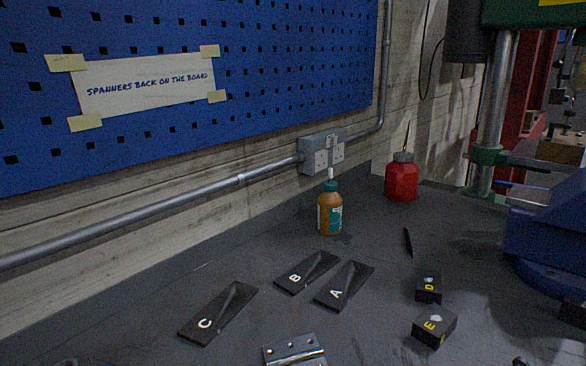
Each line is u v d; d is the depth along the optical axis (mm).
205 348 477
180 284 604
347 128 978
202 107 561
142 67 472
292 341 485
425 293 559
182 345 481
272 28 674
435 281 579
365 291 591
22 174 394
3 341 438
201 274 631
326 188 733
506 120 1372
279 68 679
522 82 1302
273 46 686
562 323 526
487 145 1145
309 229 786
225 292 574
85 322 500
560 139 990
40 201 432
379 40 1010
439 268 655
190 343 485
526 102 1341
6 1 363
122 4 435
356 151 1049
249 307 553
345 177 1011
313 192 894
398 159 908
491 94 1095
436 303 559
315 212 866
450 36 1093
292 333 504
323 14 750
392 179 917
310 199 890
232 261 669
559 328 516
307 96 766
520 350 478
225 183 632
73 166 431
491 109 1107
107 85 441
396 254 696
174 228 598
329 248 713
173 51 502
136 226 542
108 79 441
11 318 444
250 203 732
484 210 875
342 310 548
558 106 2859
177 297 573
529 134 1402
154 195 555
